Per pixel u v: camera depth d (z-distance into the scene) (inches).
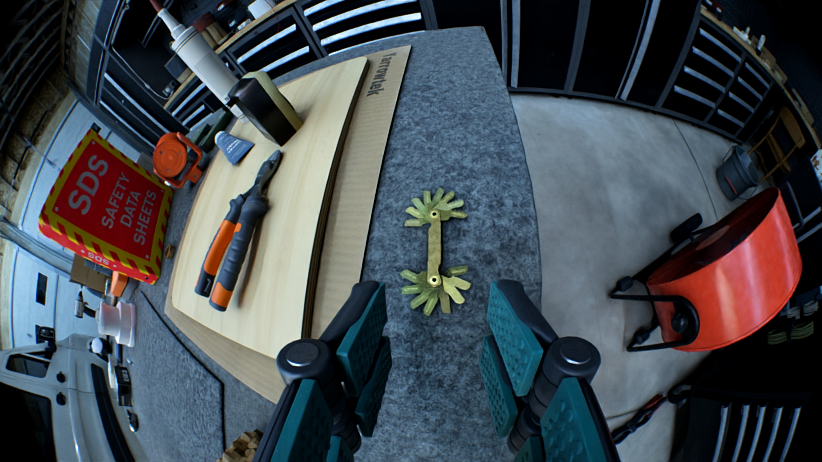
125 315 9.54
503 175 7.19
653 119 36.51
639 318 24.45
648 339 22.23
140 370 8.04
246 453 3.71
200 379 6.59
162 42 36.45
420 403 5.10
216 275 8.03
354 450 2.18
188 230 10.37
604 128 39.82
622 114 39.82
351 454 2.05
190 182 14.51
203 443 5.00
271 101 8.26
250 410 5.81
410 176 8.06
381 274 6.91
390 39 13.79
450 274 6.33
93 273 13.80
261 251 7.72
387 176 8.32
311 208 7.82
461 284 6.13
